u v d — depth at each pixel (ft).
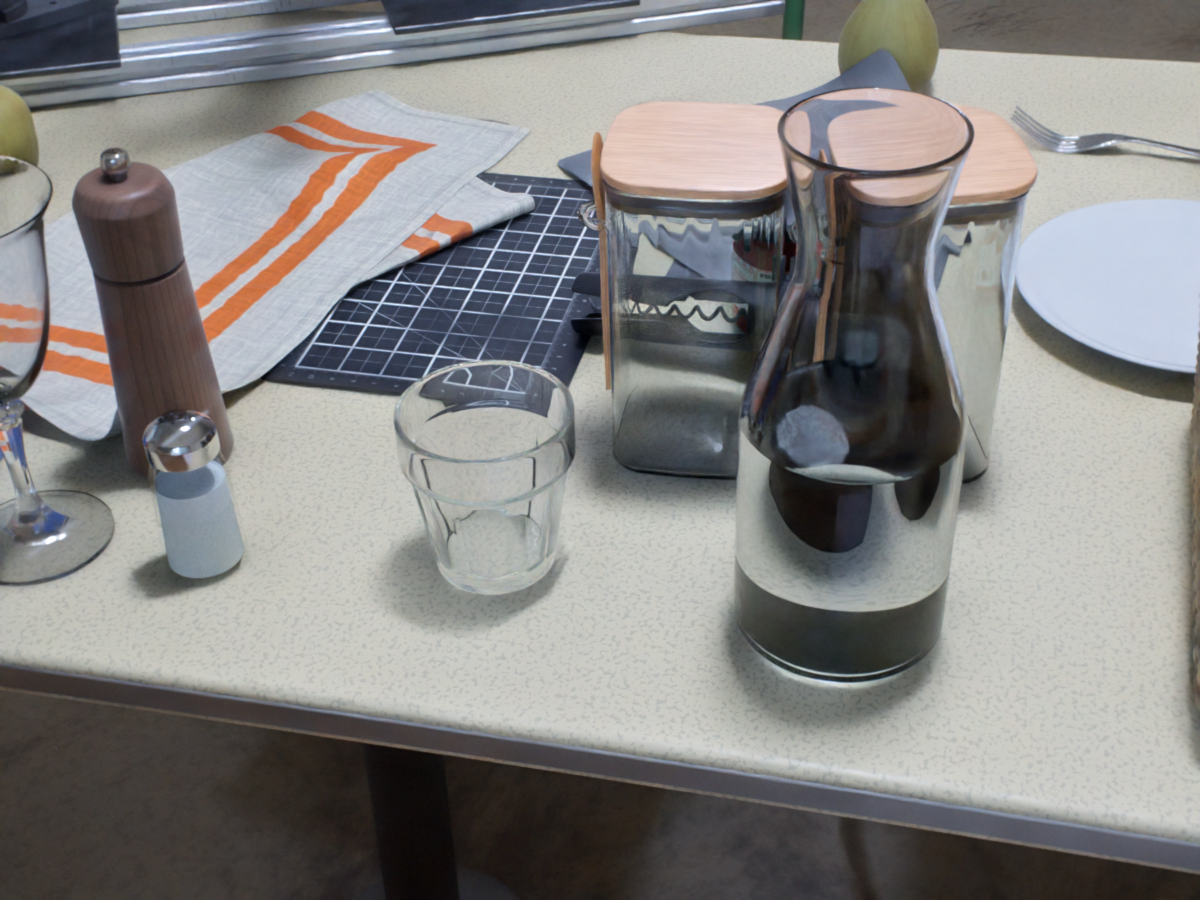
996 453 2.875
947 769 2.292
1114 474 2.818
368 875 5.217
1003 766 2.294
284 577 2.662
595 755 2.369
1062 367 3.084
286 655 2.515
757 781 2.325
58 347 3.216
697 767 2.337
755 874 5.173
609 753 2.363
